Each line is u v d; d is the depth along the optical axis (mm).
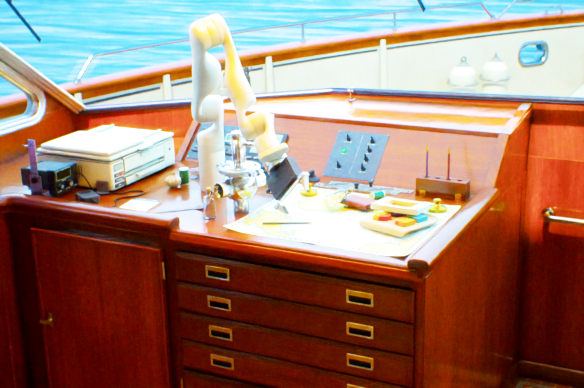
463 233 2816
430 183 3170
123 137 3460
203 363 3016
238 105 2853
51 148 3376
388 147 3415
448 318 2862
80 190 3347
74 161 3339
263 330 2876
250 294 2866
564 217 3506
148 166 3477
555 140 3505
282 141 3570
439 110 3580
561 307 3668
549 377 3762
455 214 2923
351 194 3138
